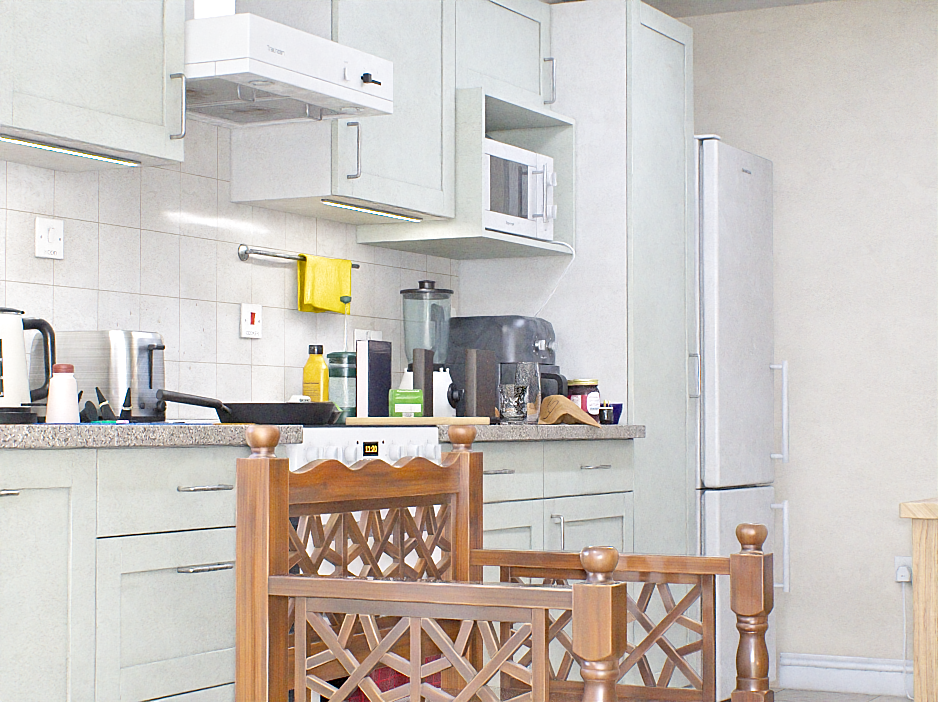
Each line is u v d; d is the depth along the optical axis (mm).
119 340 3719
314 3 4498
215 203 4539
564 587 2570
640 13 5469
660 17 5607
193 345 4449
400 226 5053
